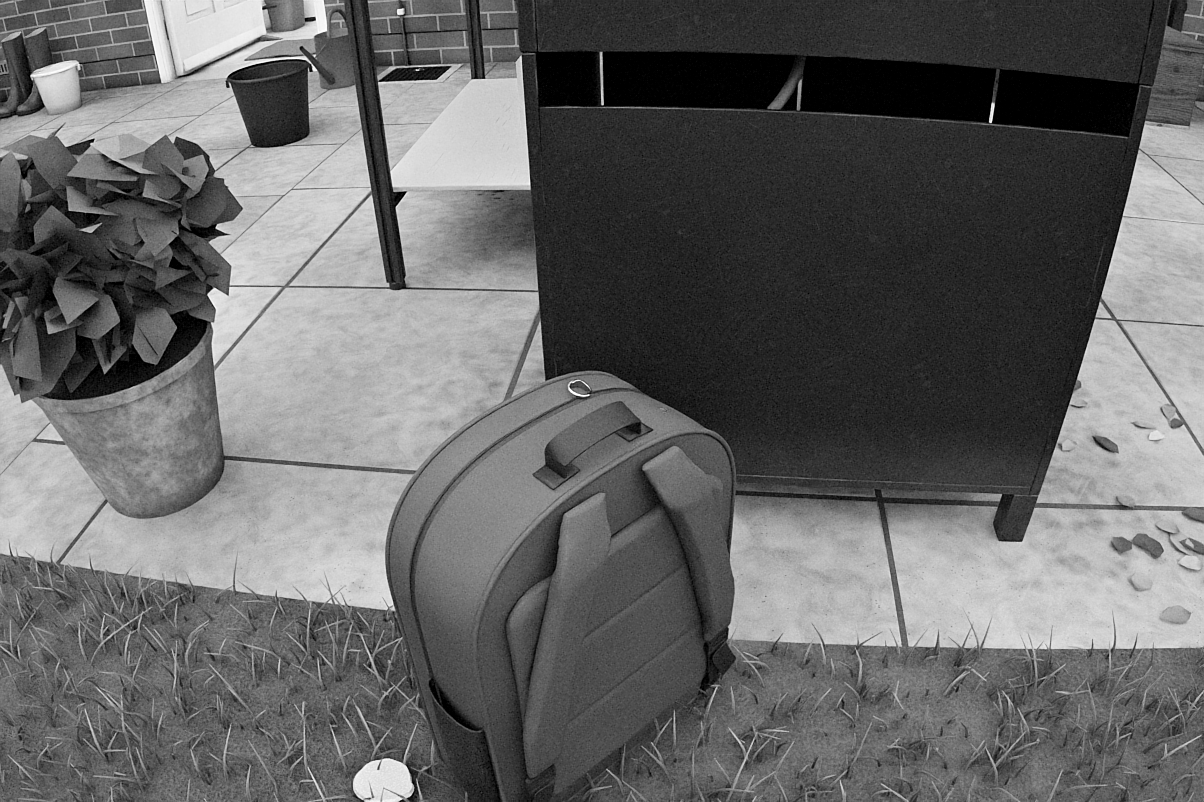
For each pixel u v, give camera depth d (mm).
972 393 1044
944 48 818
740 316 1027
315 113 3115
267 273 1968
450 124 2114
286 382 1577
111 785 876
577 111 911
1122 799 810
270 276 1953
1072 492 1251
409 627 755
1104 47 787
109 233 1034
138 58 3773
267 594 1136
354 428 1452
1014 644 1021
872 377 1051
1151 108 2857
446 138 2019
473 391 1532
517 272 1916
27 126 3437
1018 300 964
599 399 763
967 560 1149
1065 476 1283
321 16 3587
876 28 818
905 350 1023
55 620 1085
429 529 690
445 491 695
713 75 1350
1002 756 859
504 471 687
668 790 885
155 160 1087
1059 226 905
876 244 952
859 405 1076
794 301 1007
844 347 1032
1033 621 1049
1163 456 1309
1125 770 851
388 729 957
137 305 1093
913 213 924
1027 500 1127
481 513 667
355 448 1406
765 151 909
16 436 1454
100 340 1029
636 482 712
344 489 1318
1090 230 901
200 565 1181
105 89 3881
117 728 943
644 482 720
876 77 1313
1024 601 1079
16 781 868
